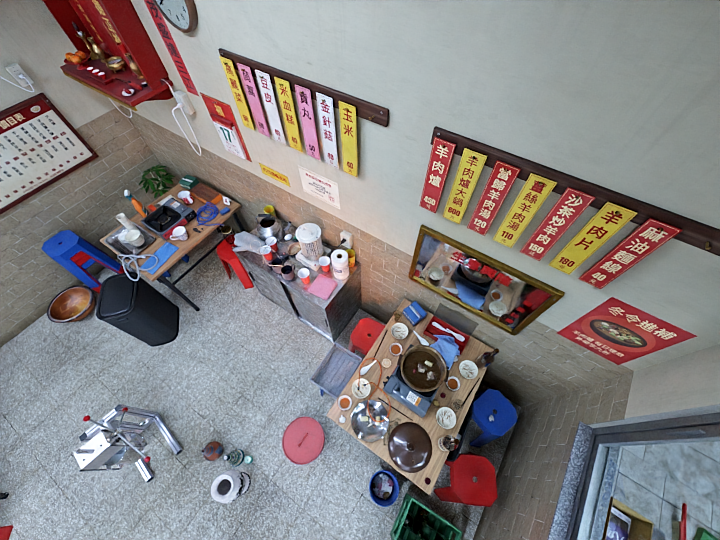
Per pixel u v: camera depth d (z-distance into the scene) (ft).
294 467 7.588
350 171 5.021
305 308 8.133
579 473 4.853
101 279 10.515
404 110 3.782
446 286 6.013
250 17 4.084
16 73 6.885
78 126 8.342
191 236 8.381
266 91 4.781
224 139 6.729
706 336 3.673
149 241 8.301
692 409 3.542
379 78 3.661
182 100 6.403
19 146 7.548
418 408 5.774
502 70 2.887
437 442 5.733
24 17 6.694
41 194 8.370
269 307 9.899
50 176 8.317
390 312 8.672
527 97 2.931
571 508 4.622
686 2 2.016
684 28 2.099
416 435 5.715
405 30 3.115
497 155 3.461
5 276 8.560
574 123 2.867
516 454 7.055
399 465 5.512
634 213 3.030
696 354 3.868
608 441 4.725
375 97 3.882
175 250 8.119
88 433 6.669
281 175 6.593
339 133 4.706
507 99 3.042
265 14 3.918
